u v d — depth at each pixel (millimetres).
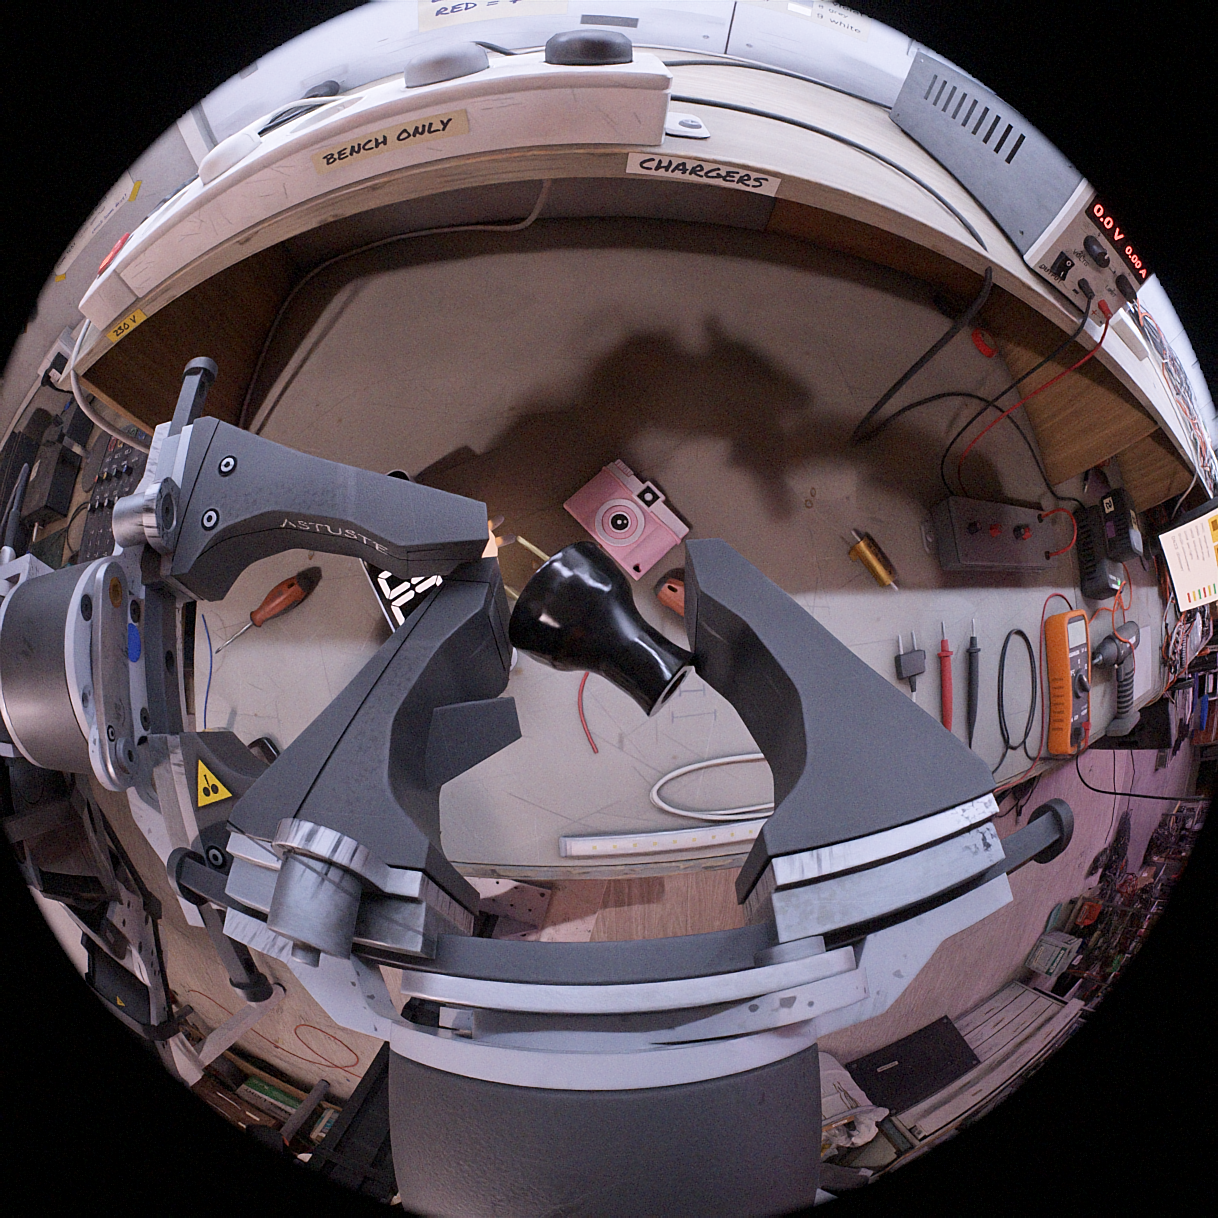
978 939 1034
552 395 435
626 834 369
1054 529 438
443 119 105
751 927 52
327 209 135
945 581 417
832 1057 923
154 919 107
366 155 114
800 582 412
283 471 88
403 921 50
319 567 402
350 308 455
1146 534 462
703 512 419
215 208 99
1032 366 421
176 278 125
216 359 352
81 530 400
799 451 433
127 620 66
